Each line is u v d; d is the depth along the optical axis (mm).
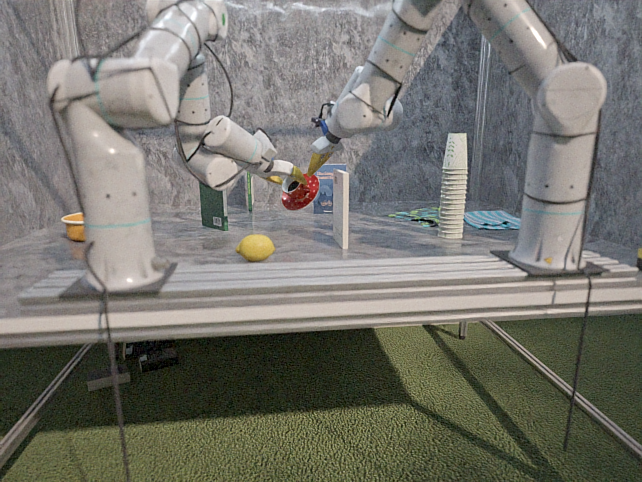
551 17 1608
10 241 1387
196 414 1759
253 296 874
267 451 1553
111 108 768
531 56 945
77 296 827
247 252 1136
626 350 2260
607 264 1016
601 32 1372
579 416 1737
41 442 1602
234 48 1933
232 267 992
